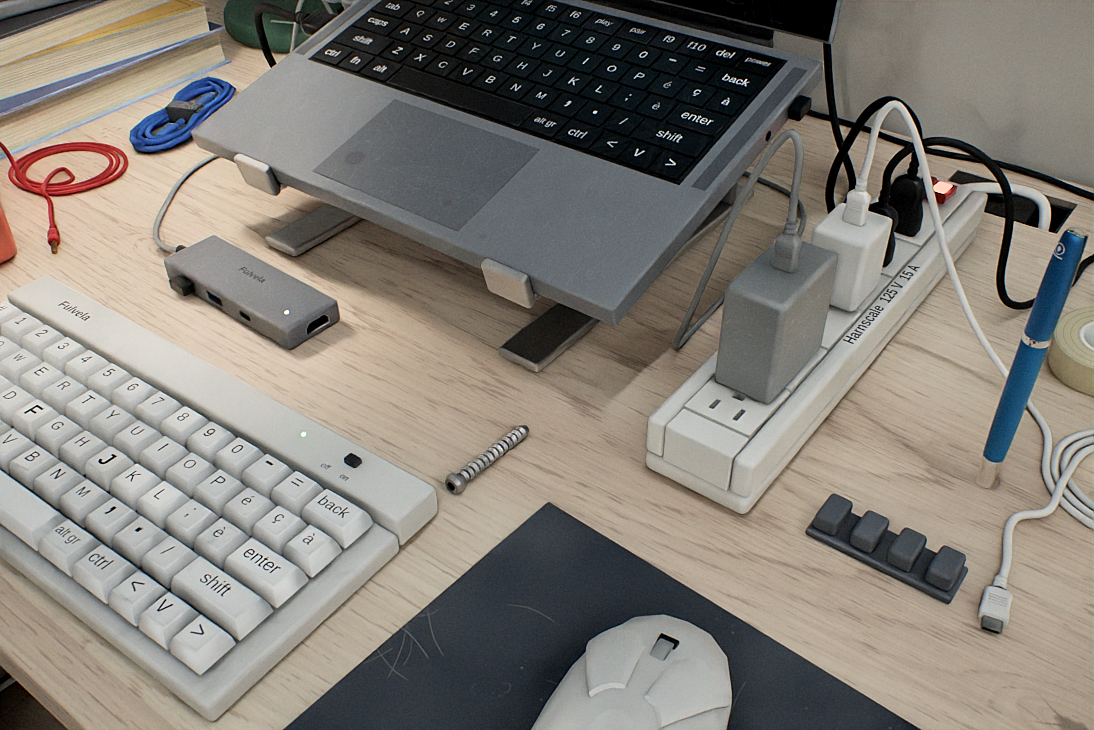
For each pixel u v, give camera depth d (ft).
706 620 1.364
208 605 1.305
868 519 1.461
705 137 1.780
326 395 1.747
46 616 1.384
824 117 2.582
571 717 1.121
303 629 1.335
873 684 1.298
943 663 1.322
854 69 2.623
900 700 1.280
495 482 1.582
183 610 1.290
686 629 1.258
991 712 1.266
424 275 2.037
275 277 1.944
